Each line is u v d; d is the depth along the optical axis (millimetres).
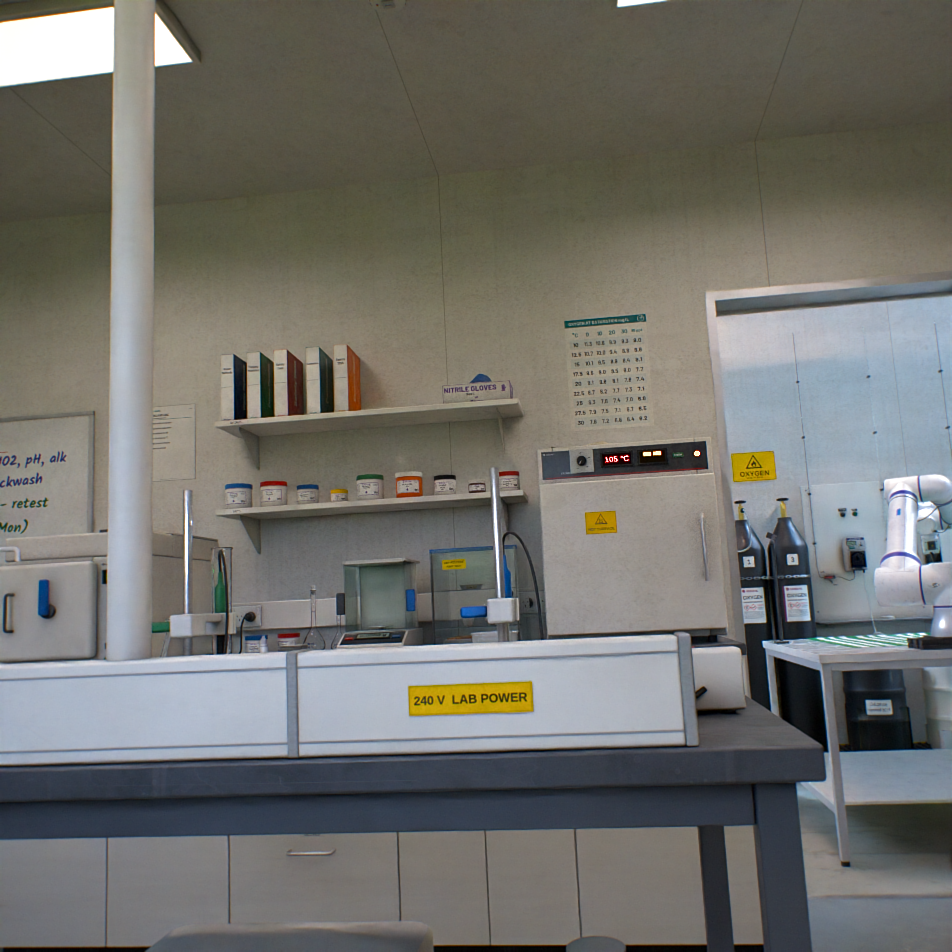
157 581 2789
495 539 1100
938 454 5305
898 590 3513
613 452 2643
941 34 2706
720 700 1020
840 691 5192
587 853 2425
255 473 3362
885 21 2631
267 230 3494
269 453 3365
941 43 2752
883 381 5405
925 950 2522
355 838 2510
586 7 2502
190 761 874
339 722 855
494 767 826
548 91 2905
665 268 3268
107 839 2605
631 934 2382
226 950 1338
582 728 826
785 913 806
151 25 1016
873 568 5252
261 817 885
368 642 2723
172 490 3395
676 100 2995
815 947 2582
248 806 888
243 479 3364
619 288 3280
